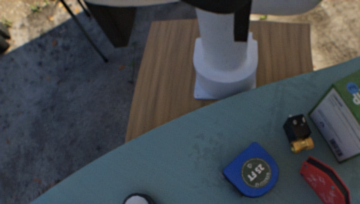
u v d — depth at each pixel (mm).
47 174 1295
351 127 270
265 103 380
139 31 1257
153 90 463
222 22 238
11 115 1358
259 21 442
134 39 1258
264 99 380
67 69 1311
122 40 57
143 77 467
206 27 256
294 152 359
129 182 402
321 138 367
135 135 464
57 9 1337
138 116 465
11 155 1345
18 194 1326
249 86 416
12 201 1332
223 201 384
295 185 371
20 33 1366
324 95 286
